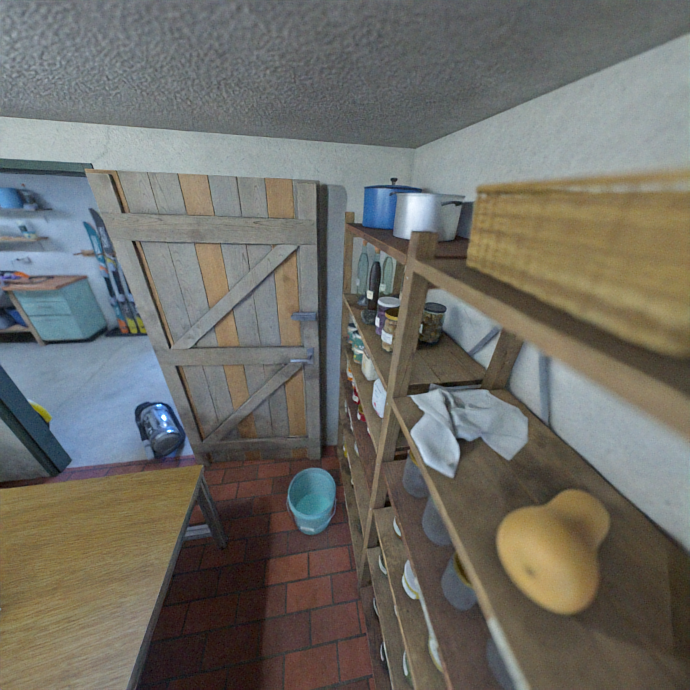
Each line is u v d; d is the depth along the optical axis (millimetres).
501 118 739
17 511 1051
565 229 268
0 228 3206
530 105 647
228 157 1182
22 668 709
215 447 1949
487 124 794
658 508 442
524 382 702
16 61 557
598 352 205
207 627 1288
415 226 755
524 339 266
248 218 1215
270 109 793
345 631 1294
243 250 1308
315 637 1272
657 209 193
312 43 447
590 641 316
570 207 263
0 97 789
